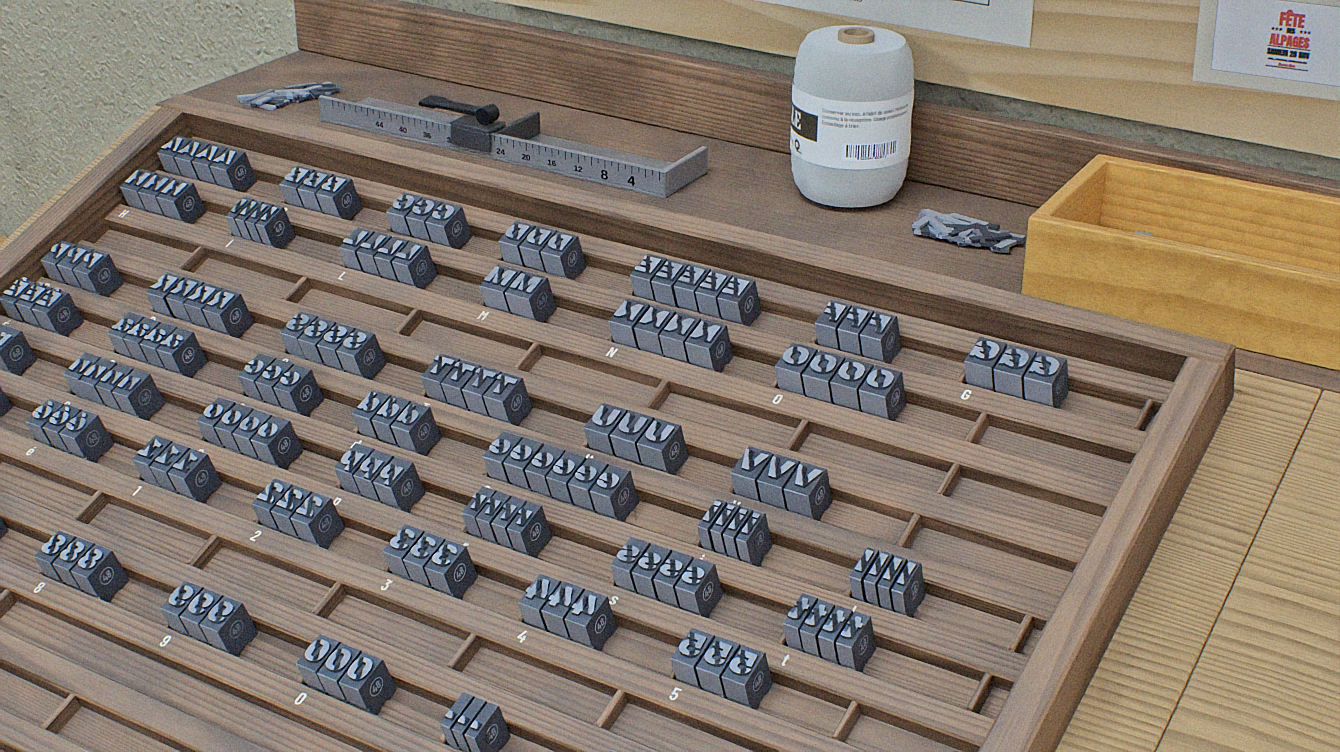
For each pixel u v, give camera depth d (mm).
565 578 853
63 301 1047
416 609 857
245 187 1123
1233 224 985
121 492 946
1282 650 777
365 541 904
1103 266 925
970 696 781
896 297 932
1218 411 861
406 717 825
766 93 1132
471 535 883
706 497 873
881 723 779
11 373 1028
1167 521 829
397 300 1014
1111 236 917
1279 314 889
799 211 1061
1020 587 805
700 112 1162
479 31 1230
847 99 1022
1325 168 1000
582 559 872
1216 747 750
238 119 1130
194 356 1010
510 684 828
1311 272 876
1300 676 767
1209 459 856
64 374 999
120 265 1080
